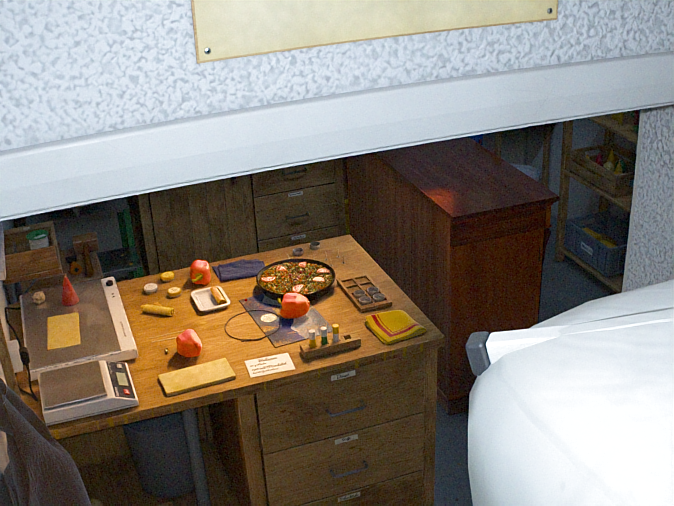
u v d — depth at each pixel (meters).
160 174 0.683
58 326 2.682
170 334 2.706
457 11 0.723
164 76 0.663
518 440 0.432
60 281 3.514
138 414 2.362
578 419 0.410
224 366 2.517
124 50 0.644
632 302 0.472
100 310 2.765
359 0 0.689
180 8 0.645
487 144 5.397
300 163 0.735
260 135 0.697
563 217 4.706
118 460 3.307
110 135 0.655
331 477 2.730
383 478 2.812
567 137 4.495
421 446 2.811
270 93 0.700
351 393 2.615
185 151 0.680
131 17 0.635
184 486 3.106
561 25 0.768
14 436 1.470
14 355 2.305
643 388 0.401
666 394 0.391
